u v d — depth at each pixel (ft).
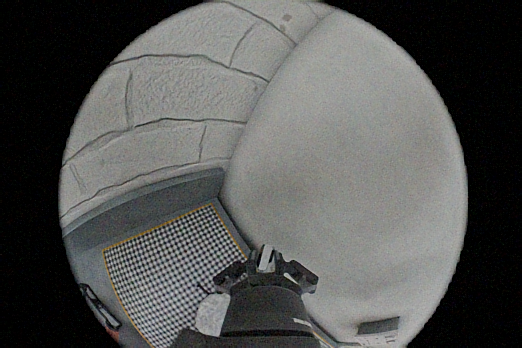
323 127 0.391
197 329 0.393
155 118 0.281
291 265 0.523
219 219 0.959
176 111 0.327
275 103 0.482
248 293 0.260
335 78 0.261
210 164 0.760
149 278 0.438
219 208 1.017
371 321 0.340
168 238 0.664
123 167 0.296
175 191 0.634
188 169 0.655
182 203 0.782
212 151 0.674
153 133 0.324
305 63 0.293
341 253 0.489
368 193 0.350
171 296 0.458
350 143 0.345
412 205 0.216
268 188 0.696
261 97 0.515
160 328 0.255
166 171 0.538
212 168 0.808
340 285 0.524
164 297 0.425
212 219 0.928
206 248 0.778
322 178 0.469
